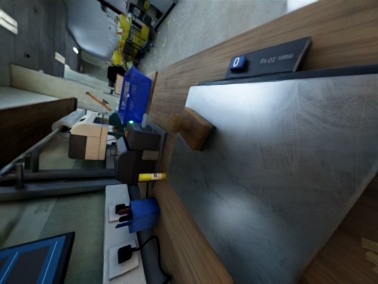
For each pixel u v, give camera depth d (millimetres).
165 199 439
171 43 2771
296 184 124
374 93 93
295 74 144
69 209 534
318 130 115
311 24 162
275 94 148
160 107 581
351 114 101
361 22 129
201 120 214
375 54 120
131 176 492
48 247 251
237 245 165
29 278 207
